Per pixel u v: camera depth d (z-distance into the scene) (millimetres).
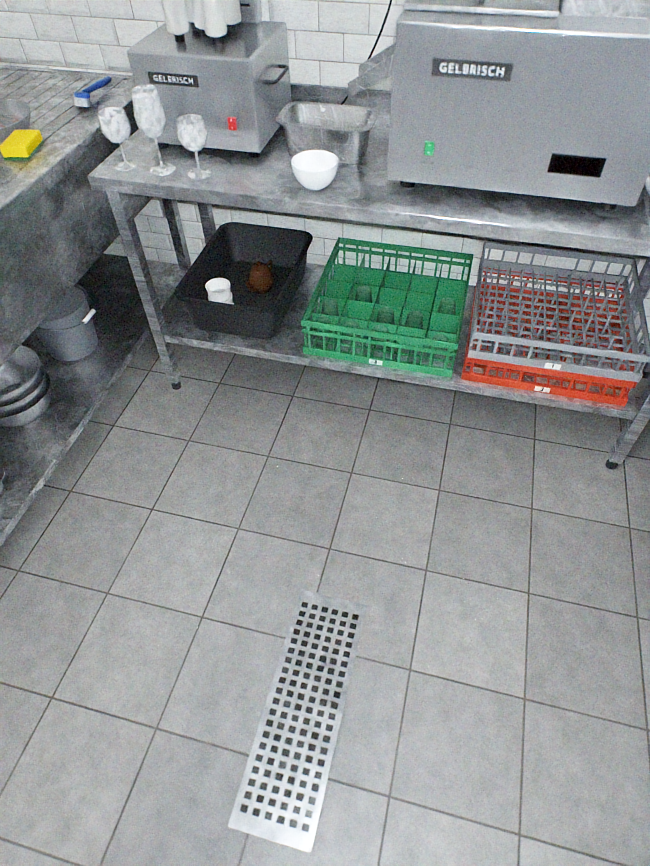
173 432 2085
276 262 2247
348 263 2271
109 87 1847
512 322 1851
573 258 2023
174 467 1983
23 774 1392
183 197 1536
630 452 1997
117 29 1830
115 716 1473
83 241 1716
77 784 1377
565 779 1369
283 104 1688
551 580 1696
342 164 1581
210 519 1847
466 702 1483
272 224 2225
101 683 1526
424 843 1293
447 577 1706
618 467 1956
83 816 1335
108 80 1852
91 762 1407
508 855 1277
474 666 1540
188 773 1389
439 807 1337
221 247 2173
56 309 2084
